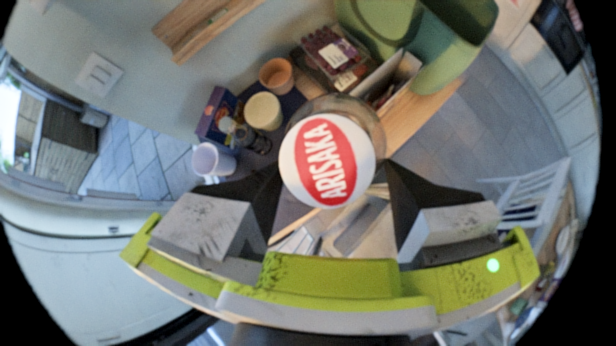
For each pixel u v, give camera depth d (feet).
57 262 0.850
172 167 5.390
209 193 0.279
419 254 0.180
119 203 2.813
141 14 0.814
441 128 3.923
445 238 0.168
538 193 1.159
